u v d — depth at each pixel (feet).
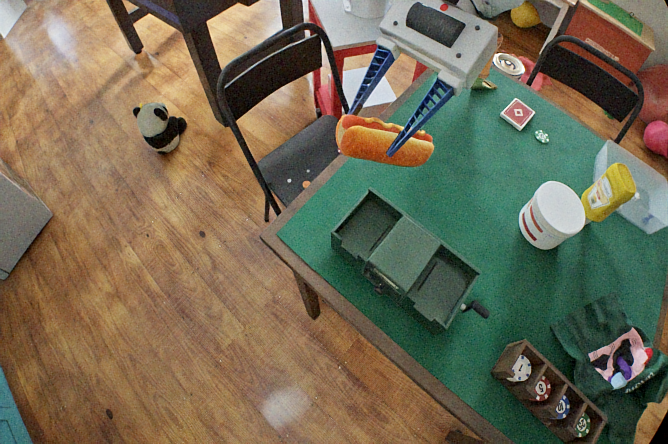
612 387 1.280
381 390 3.578
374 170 2.128
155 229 4.696
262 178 3.088
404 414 3.432
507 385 1.440
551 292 1.681
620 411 1.297
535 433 1.329
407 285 1.504
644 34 4.910
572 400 1.306
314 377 3.677
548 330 1.578
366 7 3.300
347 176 2.111
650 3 4.916
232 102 2.751
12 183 3.918
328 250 1.866
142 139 5.611
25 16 9.502
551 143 2.218
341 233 1.750
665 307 1.555
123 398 3.528
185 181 5.105
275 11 7.551
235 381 3.665
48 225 4.786
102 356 3.778
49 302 4.127
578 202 1.664
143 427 3.369
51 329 3.927
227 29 7.245
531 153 2.173
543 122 2.324
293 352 3.825
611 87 2.743
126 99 6.207
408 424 3.383
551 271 1.742
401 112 2.380
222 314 4.068
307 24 2.767
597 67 2.742
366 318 1.679
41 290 4.217
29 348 3.769
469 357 1.547
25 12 9.735
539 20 6.737
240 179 5.084
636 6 5.237
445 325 1.433
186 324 4.007
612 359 1.398
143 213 4.839
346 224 1.775
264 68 2.809
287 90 6.054
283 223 1.967
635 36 4.818
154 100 6.121
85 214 4.867
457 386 1.483
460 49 1.069
